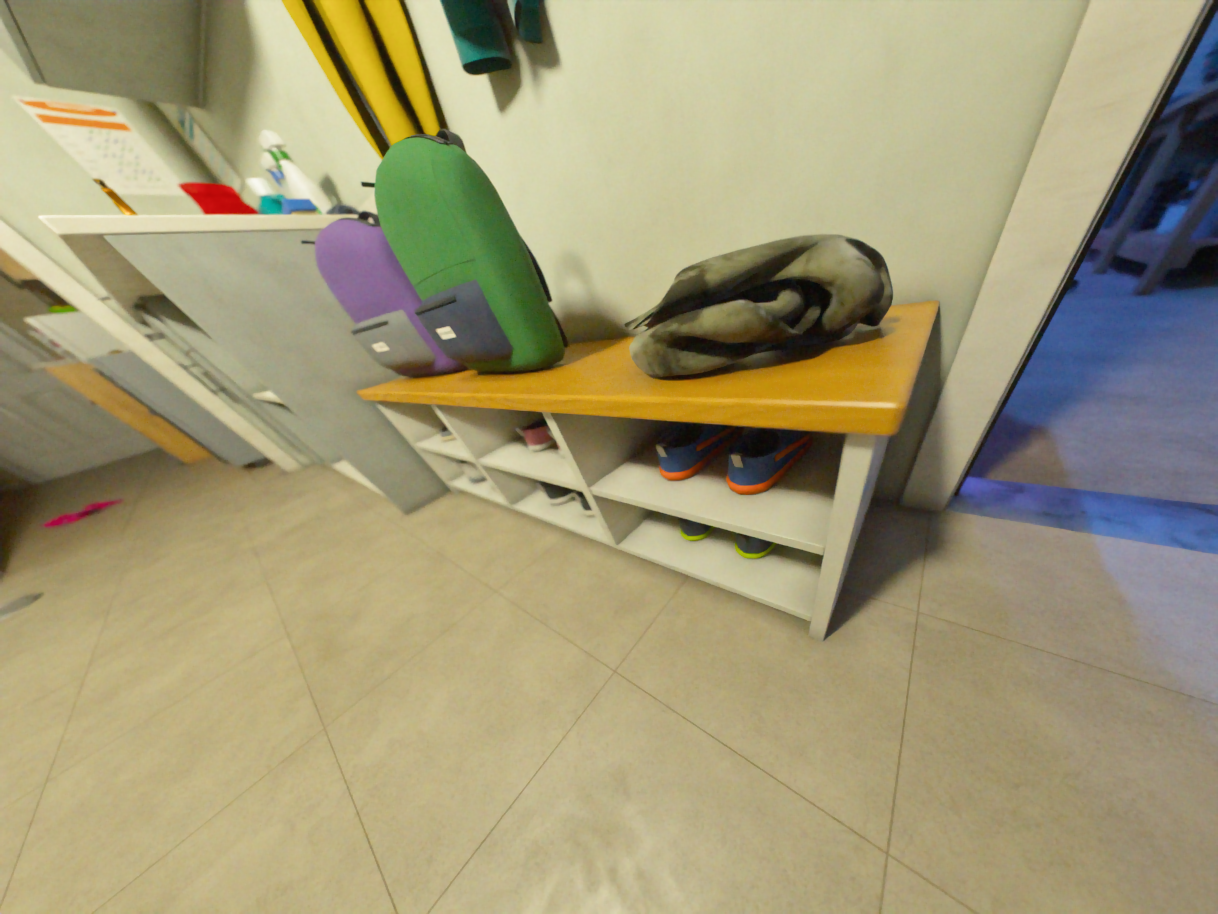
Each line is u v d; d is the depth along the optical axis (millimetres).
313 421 810
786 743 368
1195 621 393
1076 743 325
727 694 422
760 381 282
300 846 372
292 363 760
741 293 352
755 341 293
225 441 1752
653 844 321
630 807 347
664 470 493
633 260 621
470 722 453
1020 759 323
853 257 278
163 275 608
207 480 1864
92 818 440
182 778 462
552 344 526
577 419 475
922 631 442
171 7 742
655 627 524
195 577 943
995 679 382
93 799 461
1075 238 341
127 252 576
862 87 357
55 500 2176
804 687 412
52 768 514
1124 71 275
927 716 365
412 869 339
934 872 277
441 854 344
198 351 1104
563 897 303
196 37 818
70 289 1134
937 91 334
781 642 466
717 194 486
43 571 1191
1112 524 518
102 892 371
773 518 384
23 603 1002
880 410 203
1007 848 280
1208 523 489
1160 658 370
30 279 1827
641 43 424
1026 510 574
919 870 279
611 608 572
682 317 291
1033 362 1113
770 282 319
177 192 1249
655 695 437
